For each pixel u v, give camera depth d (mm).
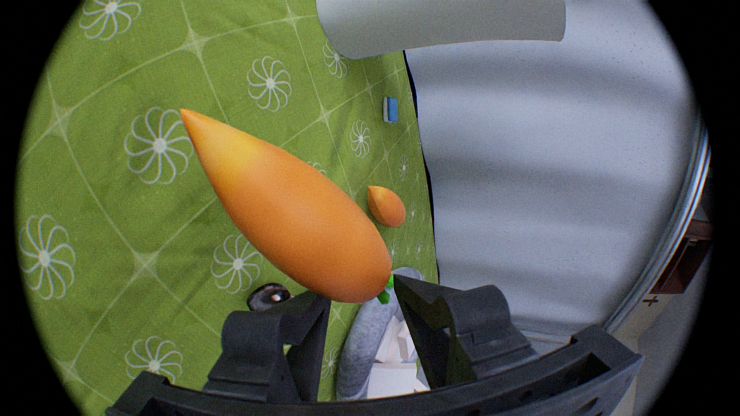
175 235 134
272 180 73
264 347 65
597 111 301
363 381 288
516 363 51
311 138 235
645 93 215
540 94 348
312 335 109
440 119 457
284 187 75
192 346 142
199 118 64
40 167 50
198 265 149
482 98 405
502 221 547
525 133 390
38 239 51
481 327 67
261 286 187
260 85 177
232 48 149
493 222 559
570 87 309
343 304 310
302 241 81
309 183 82
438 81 425
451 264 695
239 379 53
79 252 77
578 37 243
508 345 57
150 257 119
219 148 66
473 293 74
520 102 374
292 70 202
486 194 528
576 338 52
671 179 241
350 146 292
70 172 70
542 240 514
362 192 325
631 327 1138
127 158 102
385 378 341
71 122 66
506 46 317
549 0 119
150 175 117
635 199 325
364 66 299
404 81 409
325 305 125
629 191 325
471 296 73
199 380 142
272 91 188
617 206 362
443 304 75
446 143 476
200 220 150
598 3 182
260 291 194
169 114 121
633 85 225
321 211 83
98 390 67
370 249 100
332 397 305
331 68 246
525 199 484
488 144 436
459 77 400
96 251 88
